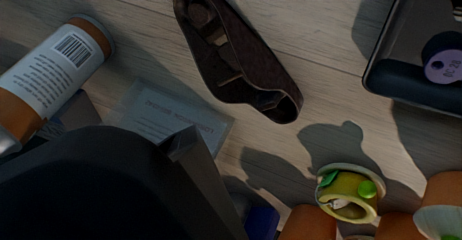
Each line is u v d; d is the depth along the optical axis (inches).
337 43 9.00
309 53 9.62
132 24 11.74
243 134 14.15
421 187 12.09
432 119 9.63
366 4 7.90
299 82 10.63
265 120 12.81
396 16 7.54
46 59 10.93
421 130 10.10
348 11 8.21
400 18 7.65
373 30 8.32
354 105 10.42
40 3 12.97
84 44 11.80
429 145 10.42
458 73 7.90
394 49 8.34
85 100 17.11
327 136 12.06
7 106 9.86
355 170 12.09
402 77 8.81
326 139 12.20
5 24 15.22
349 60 9.26
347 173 12.40
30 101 10.29
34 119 10.45
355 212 12.85
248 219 18.71
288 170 14.87
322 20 8.67
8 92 10.02
